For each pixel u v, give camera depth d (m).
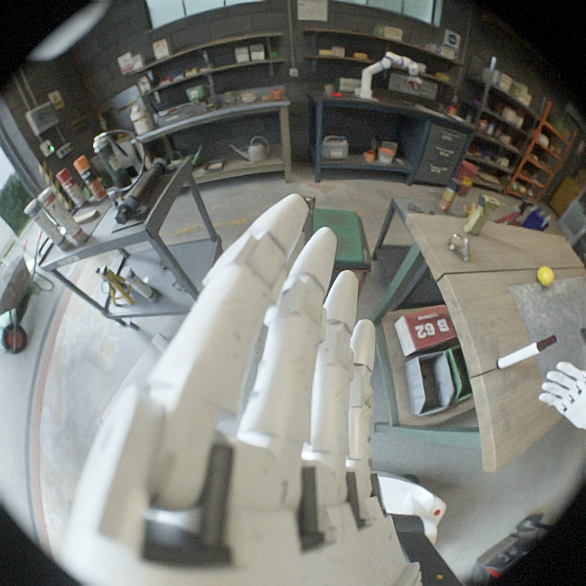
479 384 0.258
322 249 0.073
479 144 1.716
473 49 0.633
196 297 0.867
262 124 1.864
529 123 1.052
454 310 0.344
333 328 0.067
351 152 1.933
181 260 1.115
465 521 0.453
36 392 0.936
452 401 0.656
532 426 0.176
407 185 1.931
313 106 1.693
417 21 0.617
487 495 0.499
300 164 2.217
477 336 0.294
